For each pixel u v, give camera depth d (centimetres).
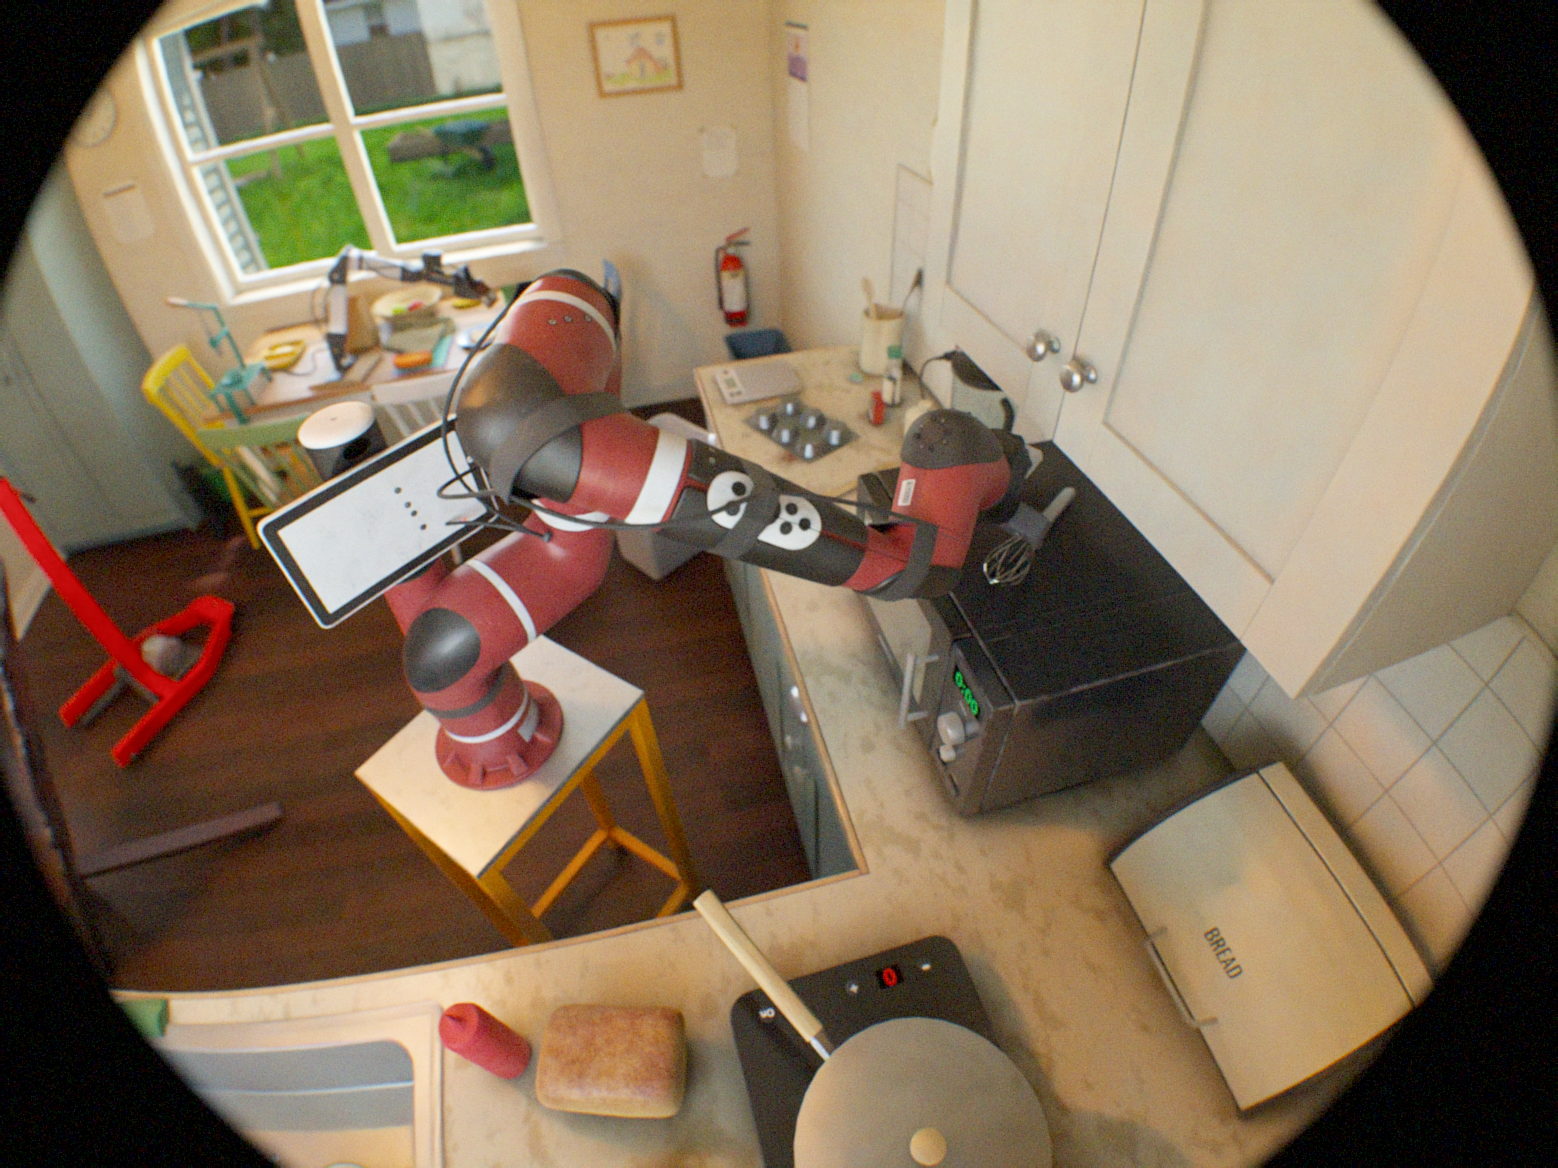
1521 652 56.8
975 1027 74.1
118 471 278.3
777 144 300.0
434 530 84.8
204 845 180.4
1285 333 49.2
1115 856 90.7
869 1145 54.4
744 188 313.5
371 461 74.6
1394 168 37.3
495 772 105.8
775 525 60.3
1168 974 81.6
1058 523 104.9
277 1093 86.8
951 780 98.9
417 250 306.3
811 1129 56.0
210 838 181.1
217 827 185.1
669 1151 70.7
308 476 256.6
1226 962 73.6
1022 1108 55.9
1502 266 31.2
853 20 190.0
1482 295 33.2
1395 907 74.3
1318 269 45.1
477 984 85.0
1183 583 94.2
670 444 58.1
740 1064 73.2
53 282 224.4
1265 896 74.0
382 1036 79.5
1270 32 43.0
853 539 63.4
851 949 87.4
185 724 223.9
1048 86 69.8
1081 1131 69.5
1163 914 82.4
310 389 247.1
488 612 83.6
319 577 74.6
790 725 164.3
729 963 86.7
